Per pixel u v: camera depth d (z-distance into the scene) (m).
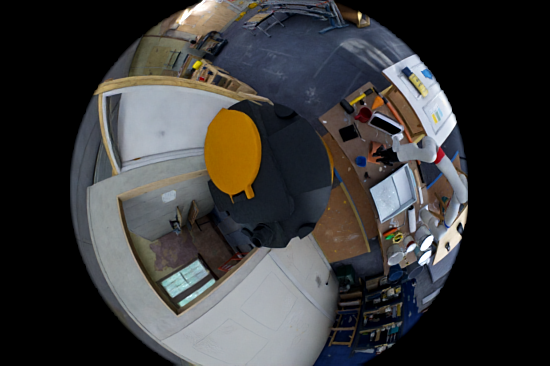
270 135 0.515
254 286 0.787
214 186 0.873
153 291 0.253
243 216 0.721
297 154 0.451
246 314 0.561
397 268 0.399
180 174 0.852
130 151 0.436
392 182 0.453
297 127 0.414
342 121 0.571
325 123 0.640
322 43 0.619
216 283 0.656
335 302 1.283
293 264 1.226
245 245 3.110
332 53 0.670
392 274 0.402
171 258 2.133
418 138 0.461
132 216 0.711
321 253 1.740
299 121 0.401
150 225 1.269
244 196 0.576
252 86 1.585
